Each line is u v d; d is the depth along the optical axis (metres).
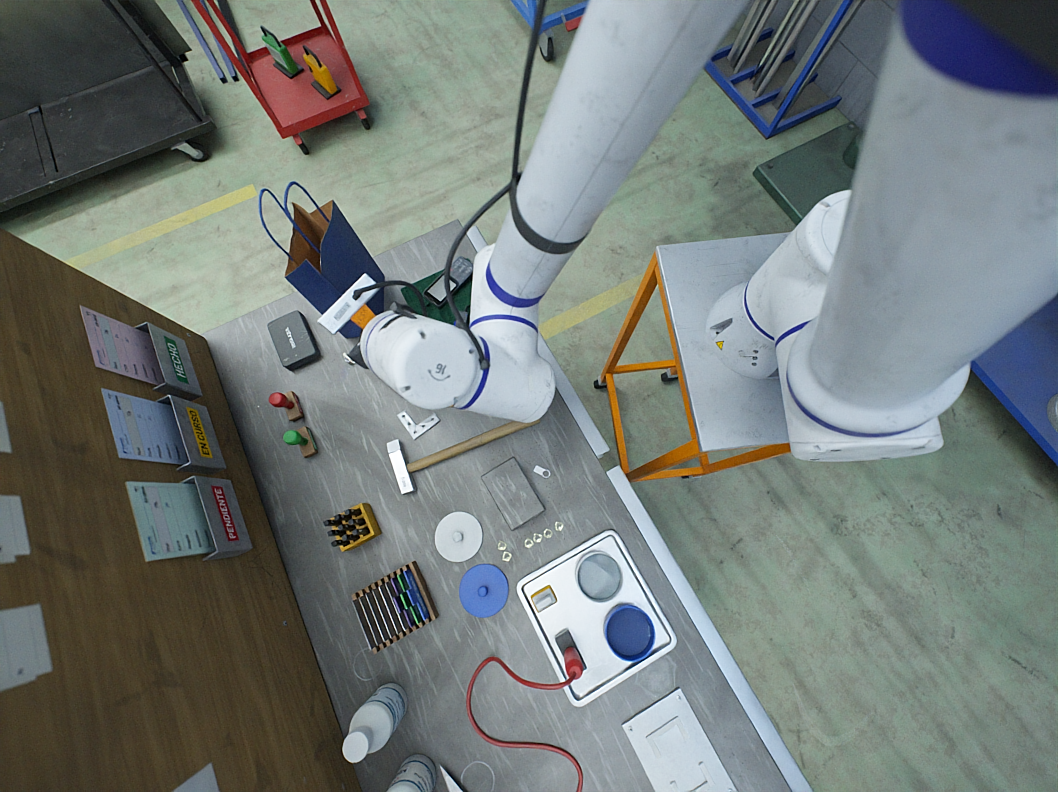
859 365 0.338
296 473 0.750
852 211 0.230
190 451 0.597
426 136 2.113
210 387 0.758
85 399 0.504
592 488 0.738
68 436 0.461
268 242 1.947
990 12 0.113
